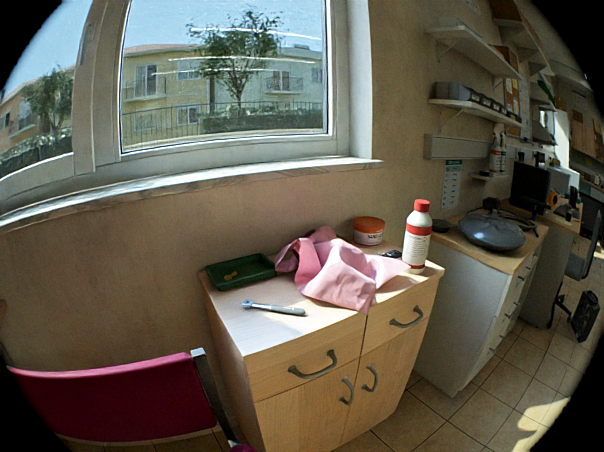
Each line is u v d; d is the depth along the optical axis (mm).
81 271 582
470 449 725
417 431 931
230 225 770
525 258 873
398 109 951
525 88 1665
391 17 816
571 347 1004
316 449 777
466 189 1359
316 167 810
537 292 1386
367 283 597
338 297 604
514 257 874
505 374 1102
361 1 771
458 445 779
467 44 901
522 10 1329
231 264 774
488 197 1428
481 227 957
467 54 1053
